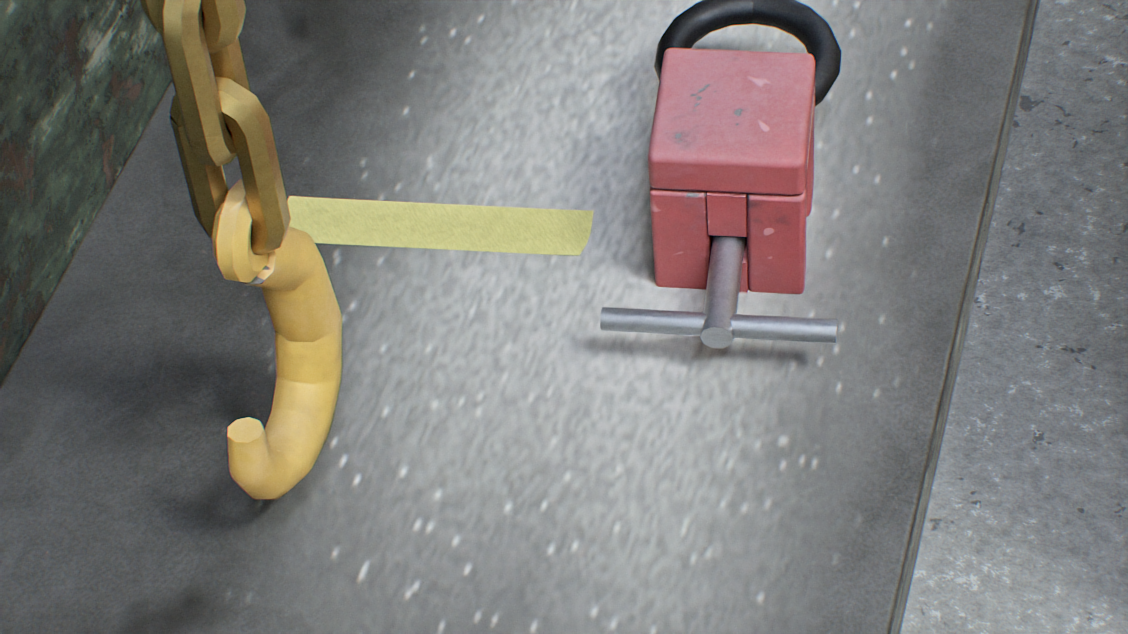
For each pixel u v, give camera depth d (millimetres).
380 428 851
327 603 802
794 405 846
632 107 952
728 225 856
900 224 901
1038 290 2017
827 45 909
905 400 844
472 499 827
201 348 882
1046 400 1937
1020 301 2010
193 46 665
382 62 982
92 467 848
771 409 845
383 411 856
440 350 874
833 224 904
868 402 844
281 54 989
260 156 705
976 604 1809
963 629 1794
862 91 951
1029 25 999
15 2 843
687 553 806
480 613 795
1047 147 2130
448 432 848
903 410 841
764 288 879
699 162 834
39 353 886
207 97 680
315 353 801
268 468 772
